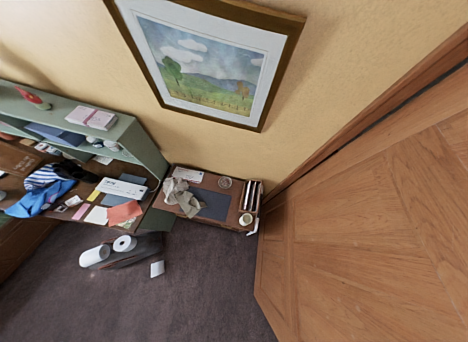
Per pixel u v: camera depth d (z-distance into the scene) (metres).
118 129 0.709
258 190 1.090
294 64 0.422
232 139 0.779
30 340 1.271
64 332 1.294
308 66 0.420
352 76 0.423
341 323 0.510
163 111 0.709
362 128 0.547
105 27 0.461
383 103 0.460
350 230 0.530
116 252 1.256
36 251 1.502
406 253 0.380
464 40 0.338
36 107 0.709
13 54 0.646
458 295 0.305
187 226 1.724
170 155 1.134
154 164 1.017
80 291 1.399
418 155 0.395
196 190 1.120
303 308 0.704
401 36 0.349
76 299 1.376
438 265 0.330
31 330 1.292
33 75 0.719
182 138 0.881
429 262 0.341
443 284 0.321
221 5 0.330
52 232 1.577
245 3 0.325
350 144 0.615
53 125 0.678
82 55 0.561
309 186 0.847
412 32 0.343
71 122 0.692
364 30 0.348
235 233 1.749
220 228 1.755
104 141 0.888
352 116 0.525
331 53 0.388
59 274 1.440
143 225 1.098
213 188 1.147
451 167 0.341
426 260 0.346
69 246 1.536
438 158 0.361
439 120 0.378
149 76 0.538
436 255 0.334
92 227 1.625
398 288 0.382
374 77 0.418
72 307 1.354
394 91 0.424
